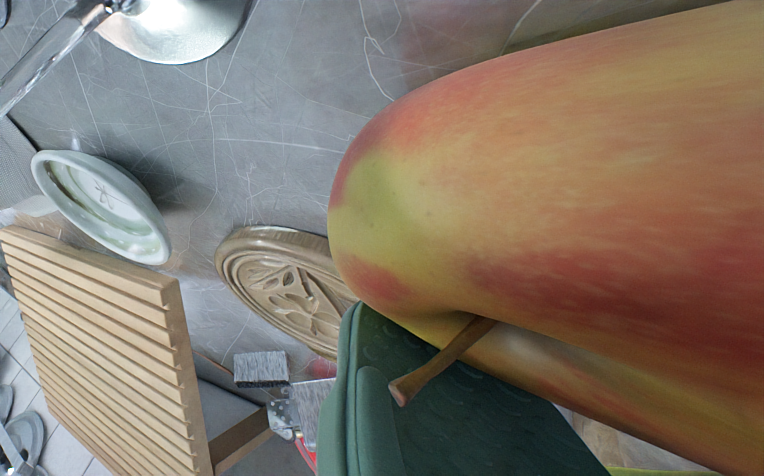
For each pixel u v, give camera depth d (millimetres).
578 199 53
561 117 56
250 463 454
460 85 67
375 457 71
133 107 175
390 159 69
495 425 82
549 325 58
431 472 74
